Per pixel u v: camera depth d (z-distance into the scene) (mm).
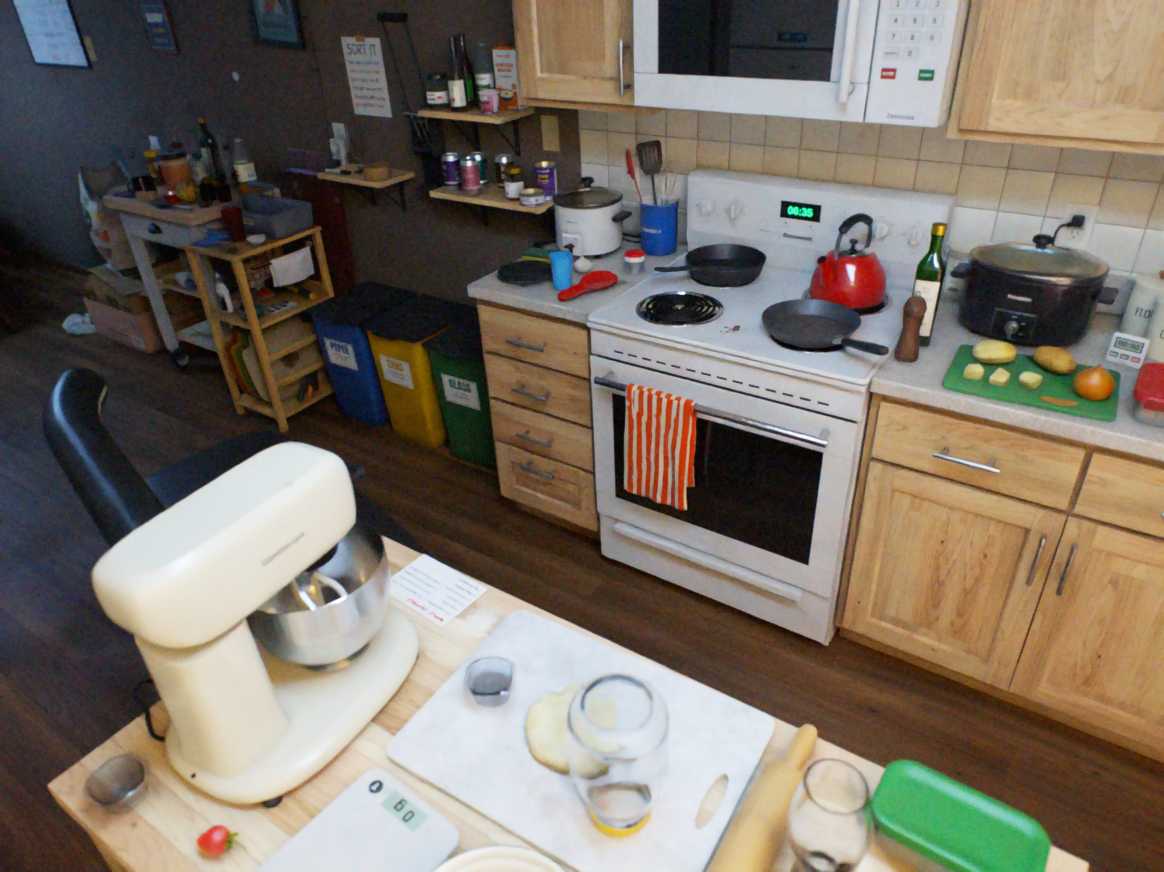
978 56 1693
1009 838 846
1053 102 1661
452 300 3442
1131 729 1889
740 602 2389
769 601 2320
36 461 3432
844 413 1899
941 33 1649
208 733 949
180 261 4287
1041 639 1913
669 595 2567
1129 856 1799
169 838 959
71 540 2955
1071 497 1736
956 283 2135
